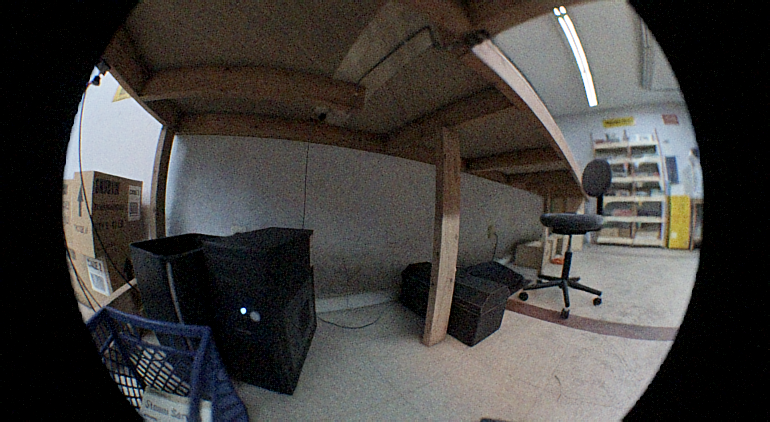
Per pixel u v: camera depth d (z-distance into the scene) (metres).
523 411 0.223
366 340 0.671
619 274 0.804
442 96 0.584
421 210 1.180
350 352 0.585
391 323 0.814
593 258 1.458
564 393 0.207
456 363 0.510
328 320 0.800
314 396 0.349
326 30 0.308
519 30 1.372
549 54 1.535
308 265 0.653
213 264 0.314
